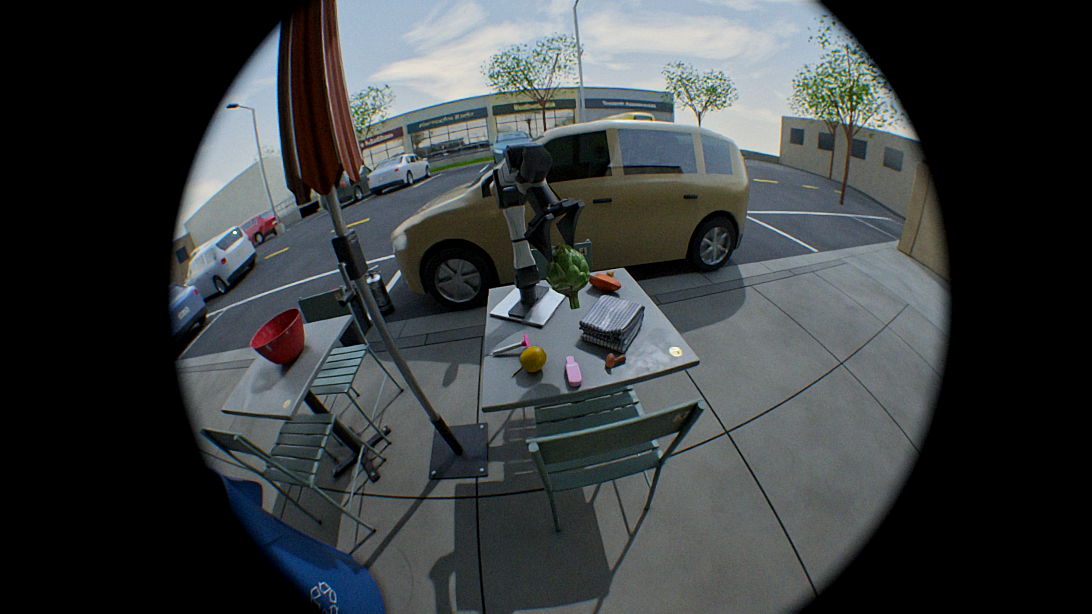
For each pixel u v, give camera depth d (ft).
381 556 2.217
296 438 2.365
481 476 3.577
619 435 1.611
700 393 4.555
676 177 6.693
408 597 1.779
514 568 2.364
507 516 3.024
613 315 2.534
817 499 2.192
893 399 2.805
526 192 1.816
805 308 6.180
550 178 11.258
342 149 1.530
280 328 2.626
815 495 2.261
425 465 3.684
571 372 2.164
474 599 1.935
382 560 2.167
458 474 3.565
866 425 2.743
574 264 1.917
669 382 4.892
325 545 1.694
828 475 2.414
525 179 1.710
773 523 2.216
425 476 3.509
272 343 2.073
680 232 7.421
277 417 1.713
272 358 2.144
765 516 2.355
